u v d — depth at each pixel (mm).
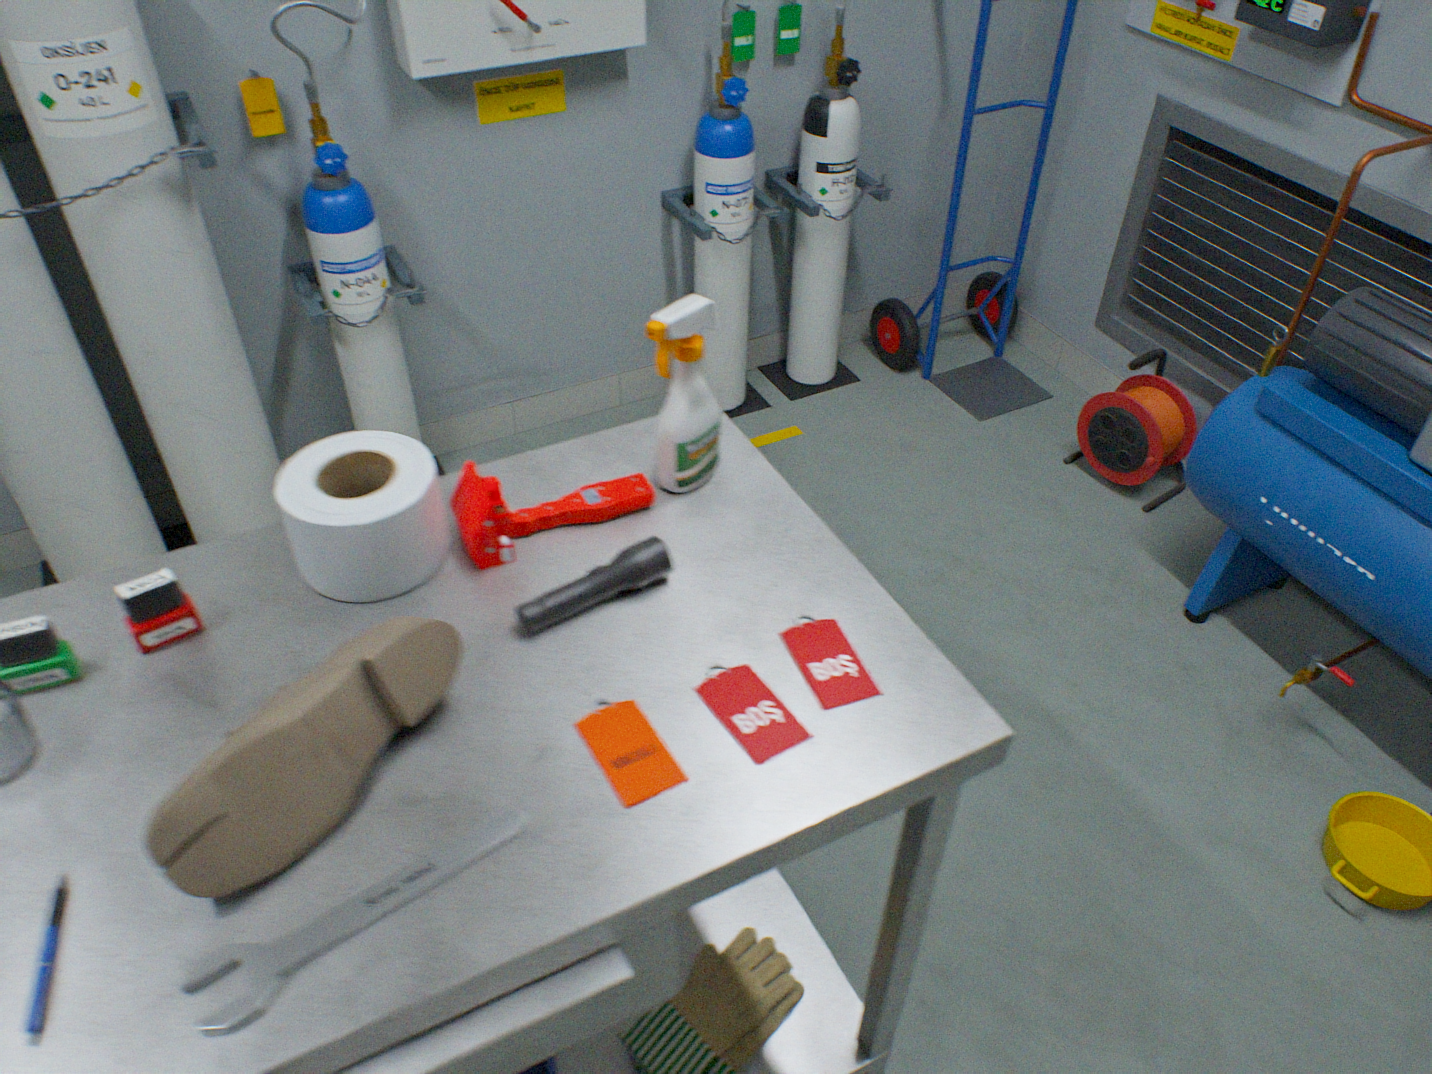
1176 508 2658
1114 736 2124
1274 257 2437
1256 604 2409
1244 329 2610
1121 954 1783
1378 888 1808
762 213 2547
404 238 2402
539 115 2379
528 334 2697
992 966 1765
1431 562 1826
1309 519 1990
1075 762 2075
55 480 2097
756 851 895
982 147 3019
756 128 2650
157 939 825
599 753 958
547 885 864
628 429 1332
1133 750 2099
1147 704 2187
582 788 934
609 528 1192
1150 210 2683
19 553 2415
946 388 3033
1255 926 1824
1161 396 2596
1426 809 2006
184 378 2096
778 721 988
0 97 1909
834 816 922
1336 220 1992
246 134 2128
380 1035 794
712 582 1130
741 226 2584
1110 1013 1709
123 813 908
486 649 1054
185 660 1038
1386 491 1885
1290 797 2022
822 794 933
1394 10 2020
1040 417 2944
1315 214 2355
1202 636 2332
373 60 2156
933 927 1815
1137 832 1960
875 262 3088
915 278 3197
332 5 2064
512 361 2722
